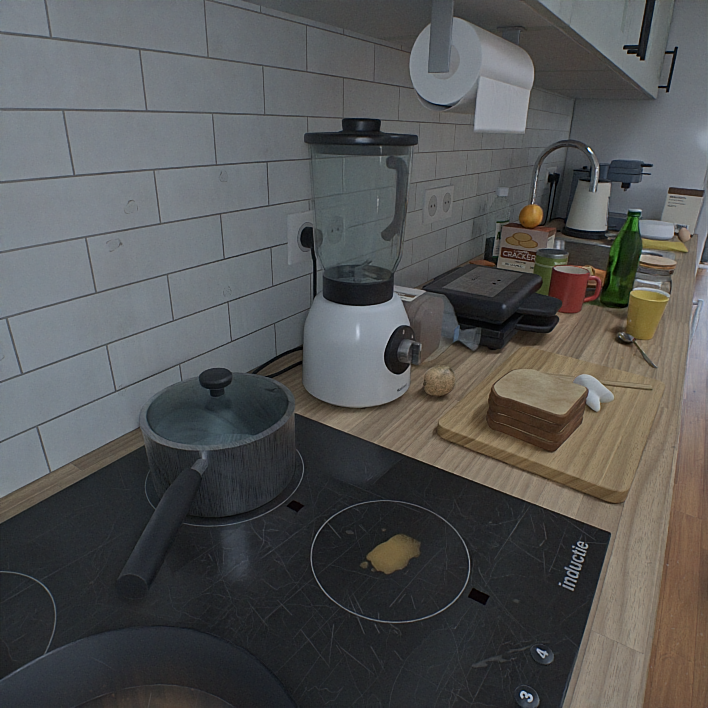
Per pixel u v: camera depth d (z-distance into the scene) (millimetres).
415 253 1243
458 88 621
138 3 530
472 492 557
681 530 1774
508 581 446
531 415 612
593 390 699
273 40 702
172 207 634
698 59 1928
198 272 695
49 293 531
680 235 1940
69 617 402
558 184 2326
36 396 545
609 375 804
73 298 555
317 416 711
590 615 420
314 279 882
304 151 815
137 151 575
